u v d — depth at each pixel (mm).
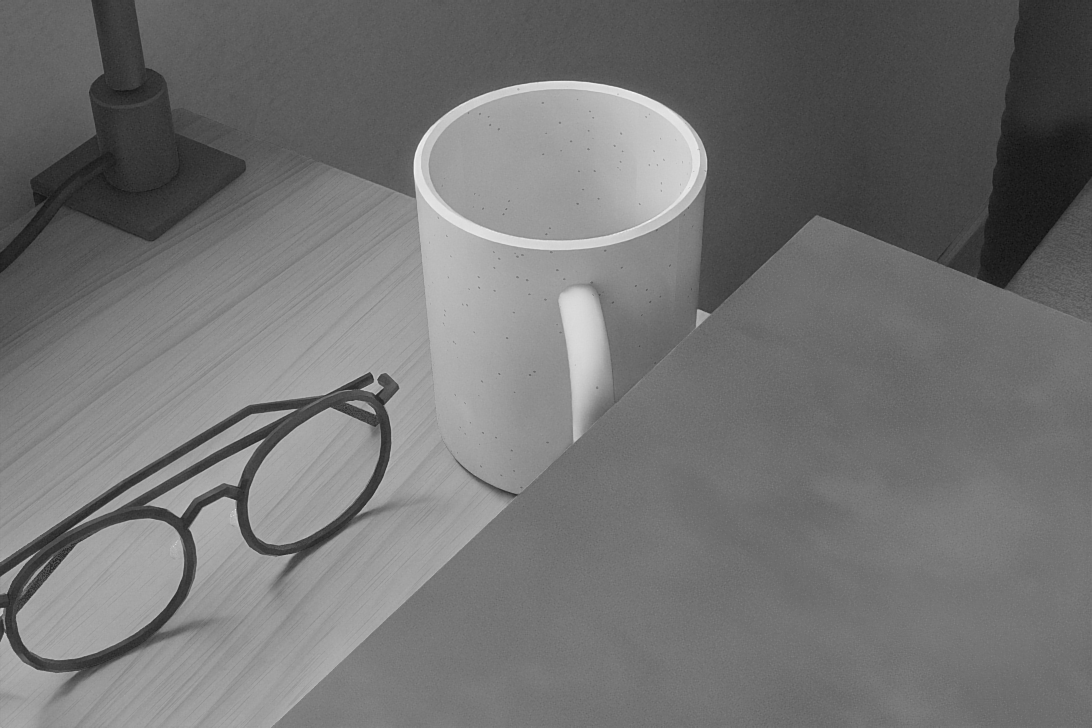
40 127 770
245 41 858
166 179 712
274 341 656
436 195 552
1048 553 477
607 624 462
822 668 452
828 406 517
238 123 874
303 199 714
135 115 690
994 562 475
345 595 572
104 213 702
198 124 750
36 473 611
